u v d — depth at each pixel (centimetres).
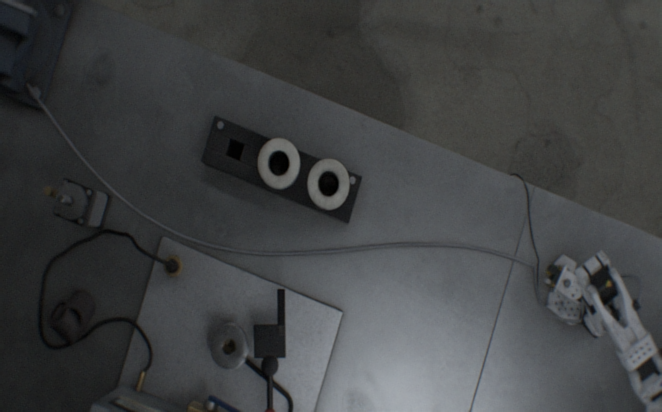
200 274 202.9
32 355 203.5
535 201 204.7
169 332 202.5
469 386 203.5
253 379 202.3
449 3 296.7
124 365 202.3
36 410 203.2
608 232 204.6
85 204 185.7
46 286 204.0
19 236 204.3
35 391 203.3
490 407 203.4
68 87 205.3
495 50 296.3
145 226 204.4
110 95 205.3
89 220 191.3
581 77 296.1
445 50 296.3
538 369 203.6
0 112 205.1
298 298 202.8
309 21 296.5
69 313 197.8
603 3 296.8
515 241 204.5
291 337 202.6
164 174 204.8
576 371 203.6
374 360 203.6
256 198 204.7
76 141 205.0
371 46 296.3
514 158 295.3
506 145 295.4
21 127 205.0
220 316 202.7
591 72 296.1
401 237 204.4
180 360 202.4
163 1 296.6
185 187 204.7
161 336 202.5
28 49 200.2
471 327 203.9
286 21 296.5
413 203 204.7
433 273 204.2
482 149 295.3
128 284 204.0
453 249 204.4
